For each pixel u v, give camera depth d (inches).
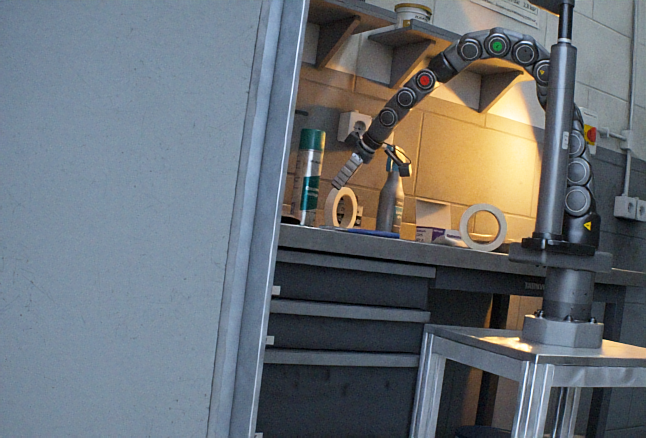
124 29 32.60
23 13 30.20
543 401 49.91
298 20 37.73
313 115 83.94
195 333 34.81
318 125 84.31
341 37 80.14
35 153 30.78
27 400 30.75
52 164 31.18
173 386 34.29
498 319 95.12
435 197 93.12
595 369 51.59
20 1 30.10
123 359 33.03
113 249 32.71
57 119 31.22
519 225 100.85
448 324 94.88
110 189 32.56
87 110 31.90
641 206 113.13
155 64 33.43
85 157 31.93
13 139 30.25
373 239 60.86
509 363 52.52
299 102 82.99
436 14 92.56
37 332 30.98
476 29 96.05
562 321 57.16
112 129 32.52
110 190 32.56
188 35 34.18
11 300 30.38
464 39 60.03
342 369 61.87
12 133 30.22
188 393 34.68
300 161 77.65
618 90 111.83
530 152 101.61
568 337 56.68
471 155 96.00
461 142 95.07
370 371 63.32
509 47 59.35
